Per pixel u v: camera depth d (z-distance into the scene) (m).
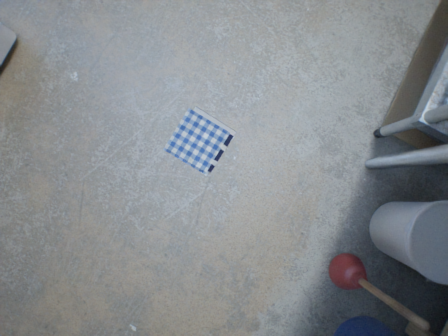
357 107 1.021
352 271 0.908
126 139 1.009
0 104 1.012
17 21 1.028
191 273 0.987
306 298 0.985
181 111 1.016
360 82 1.026
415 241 0.759
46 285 0.981
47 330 0.973
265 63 1.027
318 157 1.011
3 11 1.029
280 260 0.992
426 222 0.762
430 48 1.030
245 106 1.018
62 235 0.990
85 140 1.008
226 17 1.034
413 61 1.027
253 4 1.038
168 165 1.005
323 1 1.041
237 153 1.009
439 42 1.031
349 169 1.010
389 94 1.025
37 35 1.026
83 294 0.980
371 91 1.025
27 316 0.975
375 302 0.986
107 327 0.975
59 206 0.995
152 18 1.032
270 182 1.005
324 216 1.000
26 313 0.975
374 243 0.987
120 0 1.035
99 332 0.974
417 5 1.043
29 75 1.018
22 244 0.987
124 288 0.982
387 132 0.930
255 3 1.038
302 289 0.987
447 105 0.678
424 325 0.594
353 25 1.037
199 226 0.995
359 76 1.027
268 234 0.996
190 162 1.003
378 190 1.007
